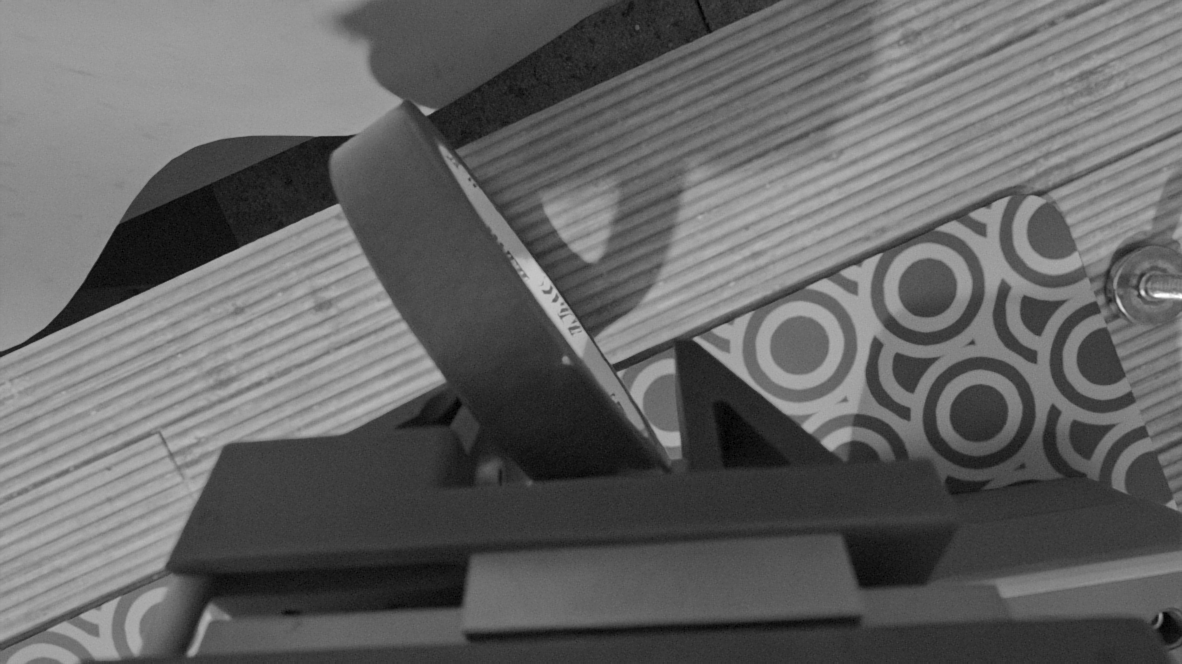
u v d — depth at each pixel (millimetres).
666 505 68
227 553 71
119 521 192
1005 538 160
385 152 104
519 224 188
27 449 189
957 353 191
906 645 56
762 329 189
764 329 189
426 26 132
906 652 56
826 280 188
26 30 101
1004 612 64
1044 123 189
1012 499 182
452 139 1045
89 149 156
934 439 192
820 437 192
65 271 177
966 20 186
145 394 189
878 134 188
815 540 66
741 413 107
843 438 192
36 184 151
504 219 170
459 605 79
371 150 106
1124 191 190
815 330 189
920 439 192
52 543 192
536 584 66
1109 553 148
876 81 187
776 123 187
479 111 1042
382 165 102
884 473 68
